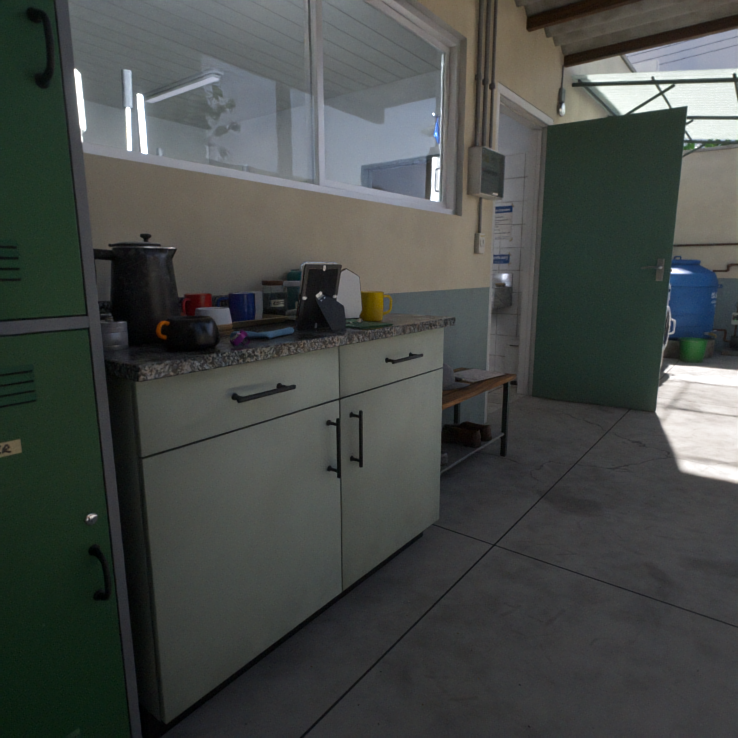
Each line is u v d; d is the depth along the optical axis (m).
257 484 1.189
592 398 3.905
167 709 1.061
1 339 0.779
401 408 1.642
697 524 2.084
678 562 1.814
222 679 1.170
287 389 1.177
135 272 1.133
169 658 1.051
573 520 2.118
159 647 1.029
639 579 1.715
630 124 3.493
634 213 3.564
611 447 2.982
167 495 1.005
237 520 1.153
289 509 1.283
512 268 4.705
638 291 3.627
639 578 1.721
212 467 1.083
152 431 0.964
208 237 1.610
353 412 1.446
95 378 0.897
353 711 1.205
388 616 1.534
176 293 1.214
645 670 1.327
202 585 1.096
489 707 1.215
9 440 0.803
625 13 3.236
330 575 1.445
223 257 1.662
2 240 0.766
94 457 0.911
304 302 1.368
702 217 6.349
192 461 1.042
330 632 1.466
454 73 2.749
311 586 1.385
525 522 2.101
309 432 1.310
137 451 0.961
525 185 4.523
